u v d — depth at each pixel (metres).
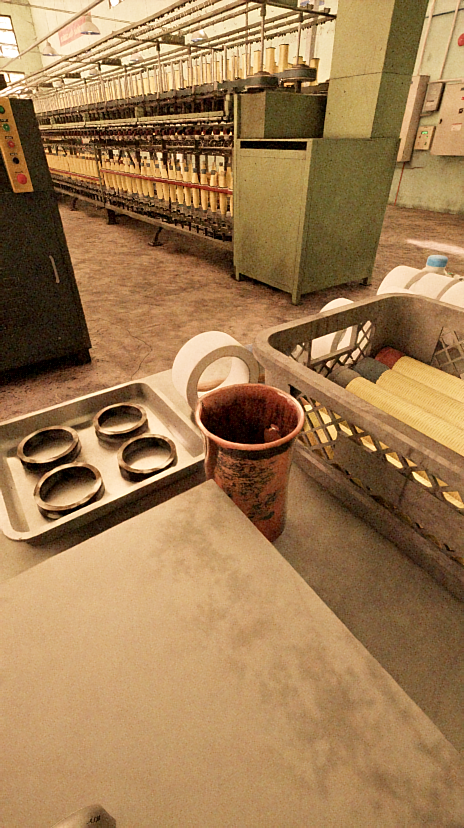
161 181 4.303
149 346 2.548
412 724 0.178
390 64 2.574
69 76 6.292
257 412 0.346
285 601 0.224
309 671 0.195
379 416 0.307
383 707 0.183
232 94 2.918
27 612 0.220
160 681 0.192
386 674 0.194
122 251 4.657
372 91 2.658
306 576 0.335
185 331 2.741
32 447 0.469
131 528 0.266
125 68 5.257
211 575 0.238
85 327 2.222
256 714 0.181
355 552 0.354
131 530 0.265
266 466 0.289
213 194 3.661
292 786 0.161
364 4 2.516
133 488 0.379
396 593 0.322
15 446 0.474
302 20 2.959
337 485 0.395
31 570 0.241
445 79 6.142
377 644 0.290
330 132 3.020
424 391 0.473
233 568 0.242
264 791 0.160
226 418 0.346
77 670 0.196
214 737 0.174
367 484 0.358
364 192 2.977
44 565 0.244
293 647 0.204
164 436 0.463
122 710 0.182
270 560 0.246
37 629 0.212
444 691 0.266
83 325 2.209
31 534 0.336
